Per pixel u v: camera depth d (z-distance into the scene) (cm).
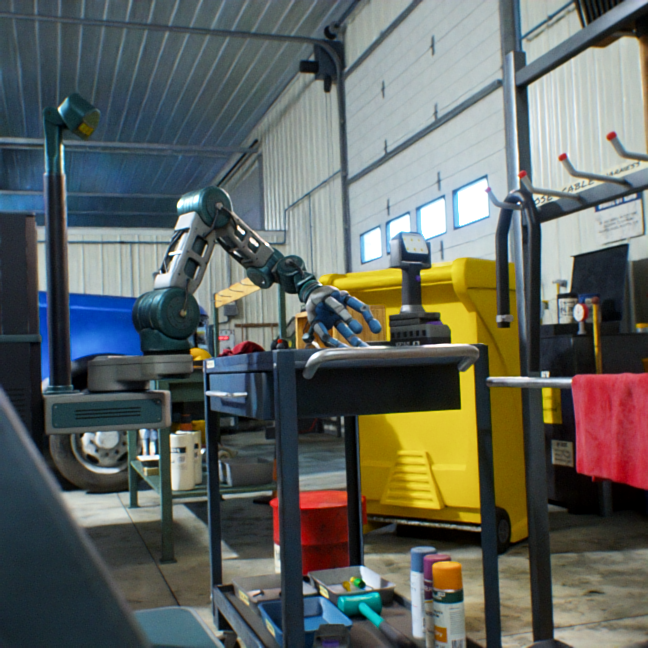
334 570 249.6
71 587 35.7
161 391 190.7
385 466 404.3
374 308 227.9
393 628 194.9
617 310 500.1
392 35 858.4
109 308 628.2
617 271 505.7
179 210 192.3
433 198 775.9
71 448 610.7
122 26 932.3
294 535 166.4
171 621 204.2
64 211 206.0
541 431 168.8
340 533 278.4
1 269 176.5
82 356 620.3
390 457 404.9
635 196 517.3
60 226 204.9
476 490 375.0
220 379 222.1
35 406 176.9
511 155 172.6
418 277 189.7
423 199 796.7
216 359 230.1
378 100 898.6
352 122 976.5
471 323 375.7
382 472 405.3
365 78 933.6
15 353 175.3
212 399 233.9
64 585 35.7
